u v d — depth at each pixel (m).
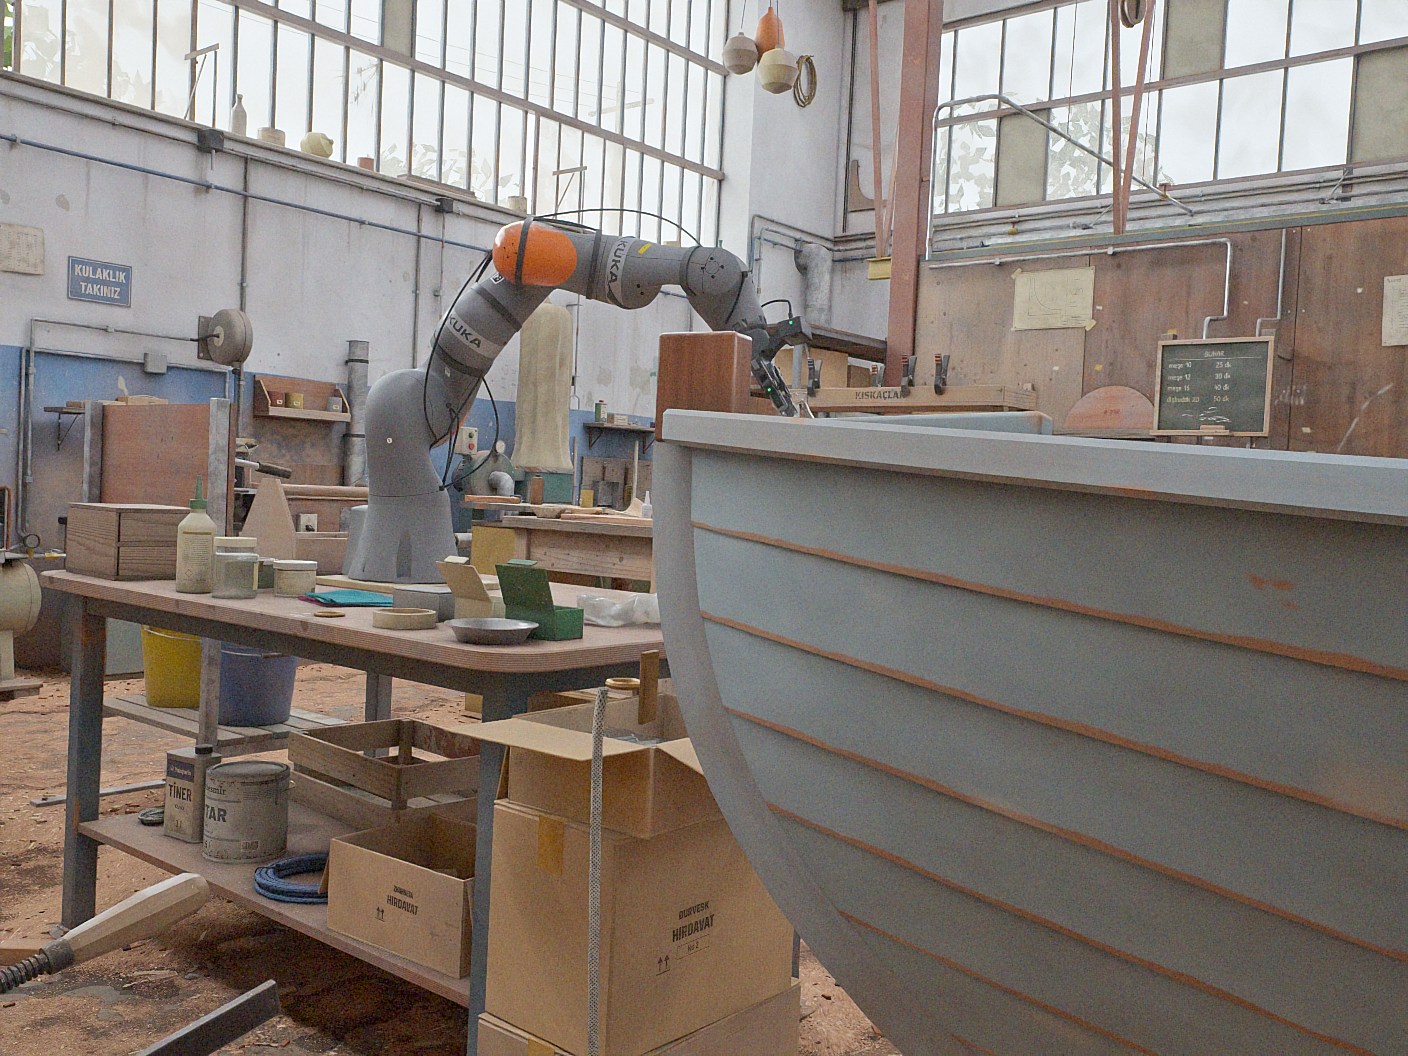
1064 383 6.317
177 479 3.338
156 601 2.281
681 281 2.355
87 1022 2.231
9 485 5.762
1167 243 5.997
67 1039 2.163
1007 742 0.897
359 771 2.657
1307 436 5.598
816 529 1.004
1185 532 0.739
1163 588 0.758
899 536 0.926
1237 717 0.749
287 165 6.739
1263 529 0.701
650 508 4.939
